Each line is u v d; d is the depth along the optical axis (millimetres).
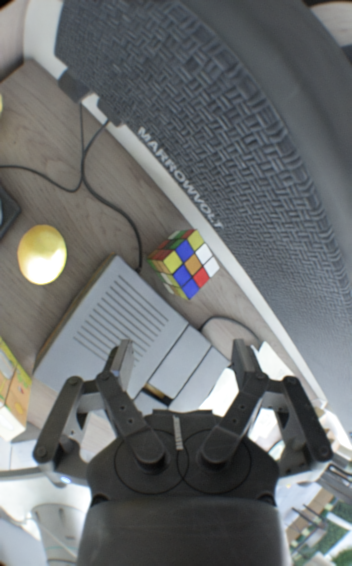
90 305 292
